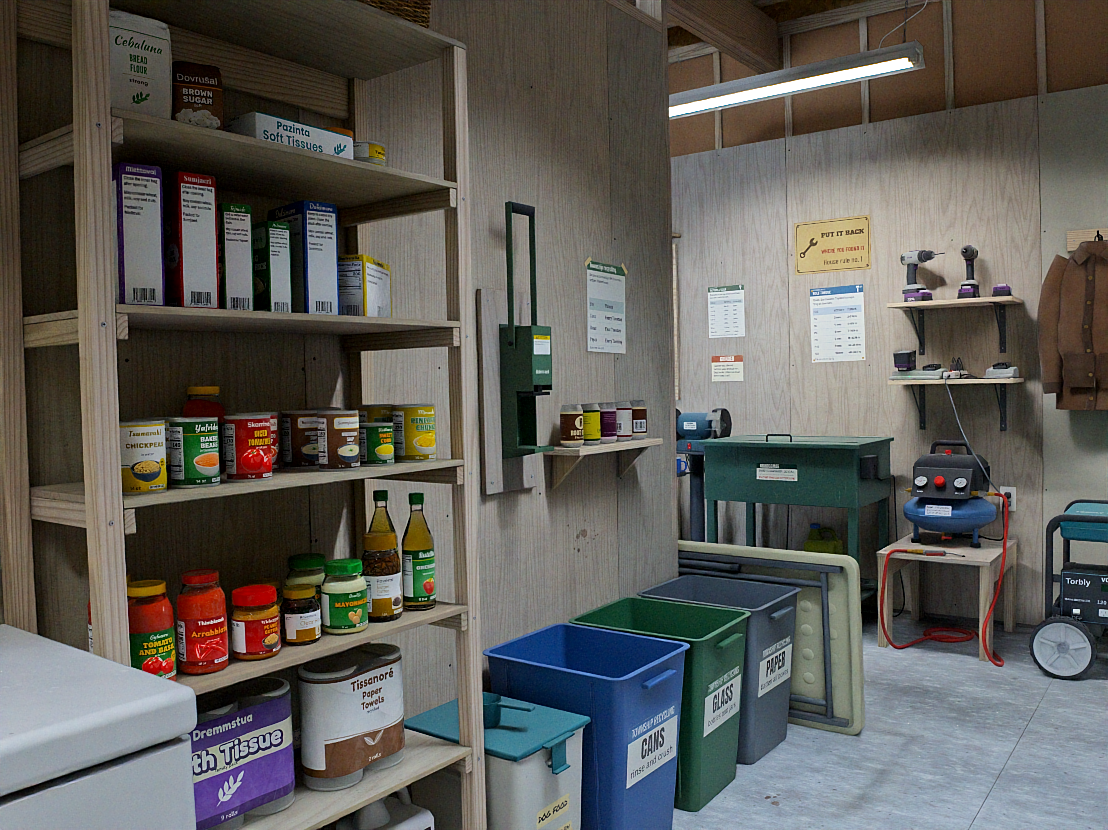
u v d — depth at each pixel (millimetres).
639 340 3092
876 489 4273
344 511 2076
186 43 1726
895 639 4124
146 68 1431
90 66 1262
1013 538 4227
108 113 1284
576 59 2797
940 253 4225
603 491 2920
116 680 1091
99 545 1280
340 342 2066
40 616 1536
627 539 3034
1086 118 3986
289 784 1643
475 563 1918
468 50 2404
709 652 2509
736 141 5005
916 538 4198
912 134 4437
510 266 2433
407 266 2232
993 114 4214
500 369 2479
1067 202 4049
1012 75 4173
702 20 4133
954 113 4316
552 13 2699
